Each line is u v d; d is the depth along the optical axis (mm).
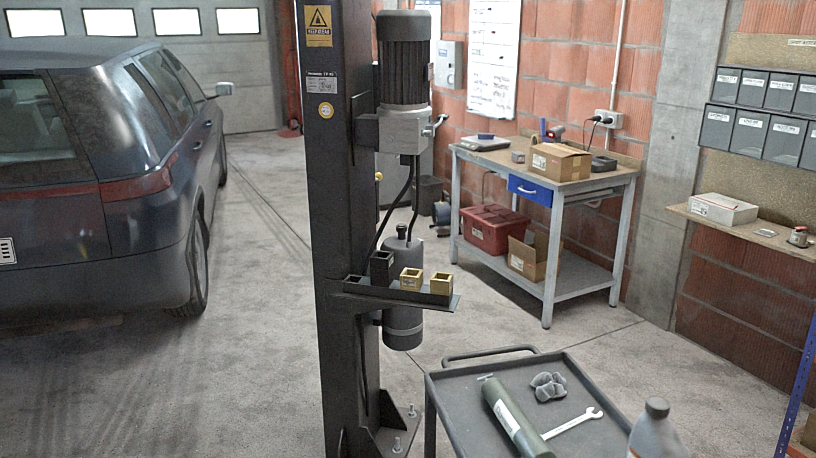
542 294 3199
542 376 1423
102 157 2513
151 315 3381
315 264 1966
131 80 2887
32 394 2696
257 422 2513
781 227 2514
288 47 8350
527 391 1418
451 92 4784
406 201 5182
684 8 2777
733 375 2828
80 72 2581
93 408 2602
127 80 2838
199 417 2544
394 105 1710
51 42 3157
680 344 3086
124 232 2559
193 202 3065
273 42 7927
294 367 2894
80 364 2921
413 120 1720
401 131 1742
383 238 4492
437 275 1804
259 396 2680
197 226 3431
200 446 2377
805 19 2338
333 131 1778
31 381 2789
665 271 3138
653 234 3168
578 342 3105
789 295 2583
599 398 1373
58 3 6731
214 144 4683
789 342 2620
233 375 2832
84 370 2873
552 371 1495
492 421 1316
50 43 3106
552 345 3078
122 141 2565
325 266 1958
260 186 5783
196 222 3383
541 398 1373
